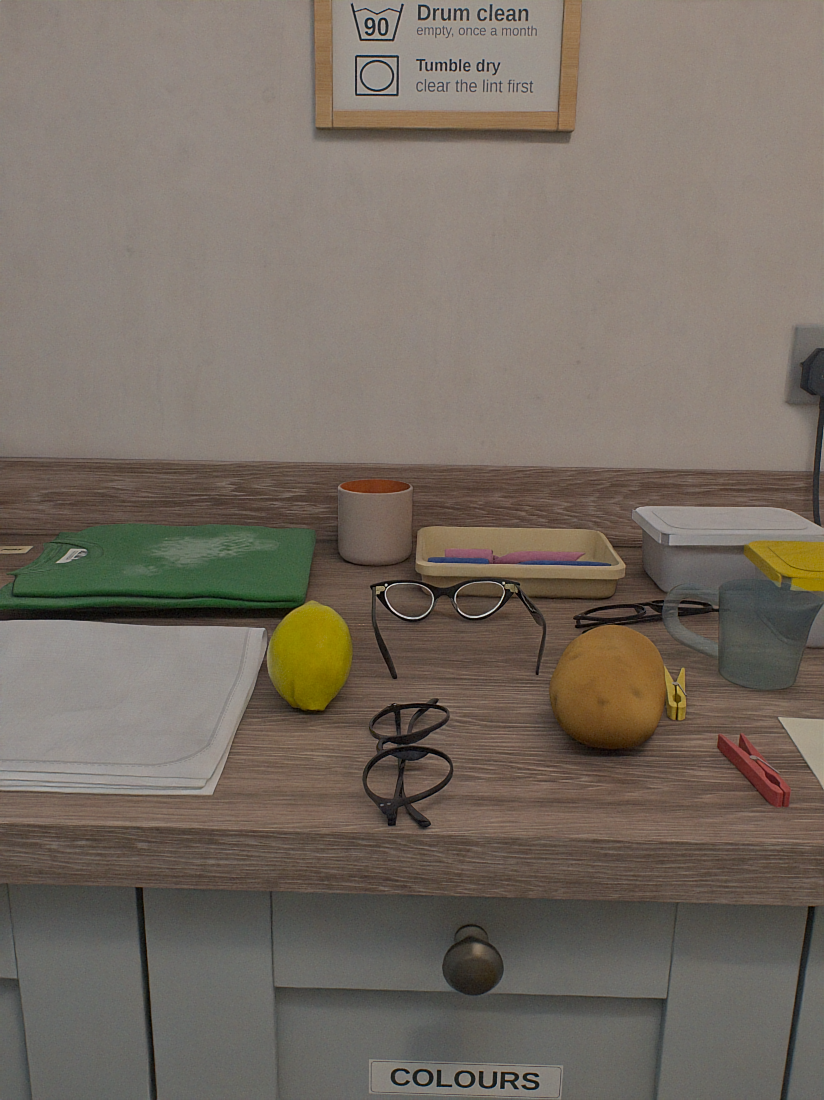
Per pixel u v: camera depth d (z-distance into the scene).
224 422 1.073
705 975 0.548
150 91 0.983
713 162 0.987
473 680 0.703
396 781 0.557
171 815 0.518
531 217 1.006
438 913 0.541
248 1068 0.574
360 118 0.970
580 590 0.887
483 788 0.551
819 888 0.508
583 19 0.955
